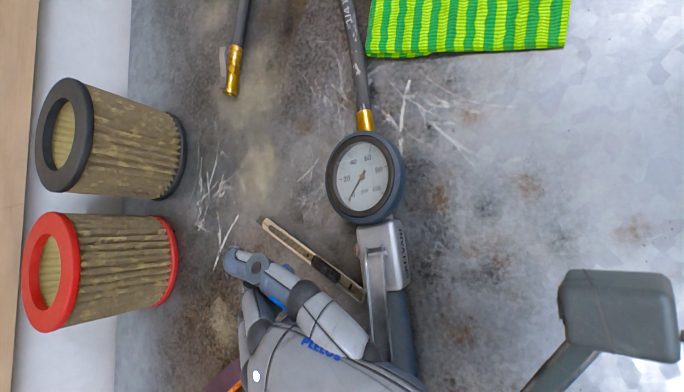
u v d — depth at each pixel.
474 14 0.241
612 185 0.202
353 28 0.278
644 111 0.198
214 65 0.376
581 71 0.214
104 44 0.452
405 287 0.243
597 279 0.095
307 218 0.302
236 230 0.342
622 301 0.086
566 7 0.217
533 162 0.223
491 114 0.237
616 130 0.203
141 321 0.403
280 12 0.336
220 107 0.367
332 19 0.306
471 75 0.245
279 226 0.312
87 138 0.289
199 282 0.361
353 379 0.139
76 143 0.292
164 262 0.367
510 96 0.232
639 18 0.202
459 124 0.247
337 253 0.286
